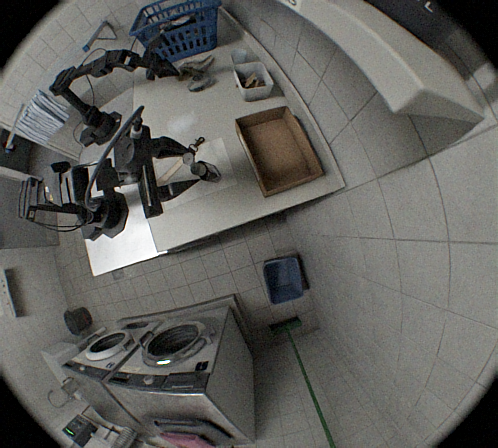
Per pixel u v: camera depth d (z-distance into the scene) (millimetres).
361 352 560
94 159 609
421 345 208
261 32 415
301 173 487
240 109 500
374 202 352
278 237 1379
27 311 608
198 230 482
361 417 348
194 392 397
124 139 135
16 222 661
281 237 1380
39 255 1093
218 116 499
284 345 1297
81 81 546
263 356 1229
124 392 379
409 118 169
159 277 1362
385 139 245
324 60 273
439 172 151
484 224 78
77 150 1147
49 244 1172
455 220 138
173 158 492
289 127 483
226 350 771
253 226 1383
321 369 855
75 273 1355
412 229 247
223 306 1236
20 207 153
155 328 1093
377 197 335
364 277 480
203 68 482
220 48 518
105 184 170
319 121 444
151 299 1352
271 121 494
